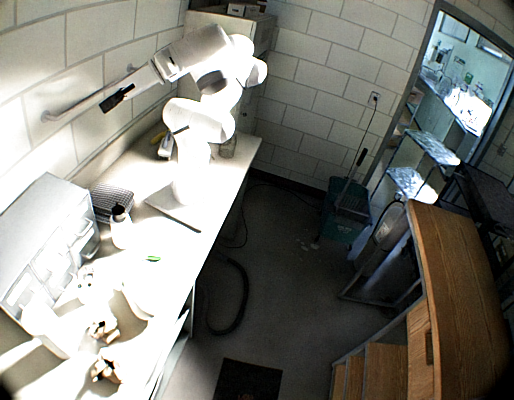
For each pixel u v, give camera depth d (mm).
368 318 1827
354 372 1267
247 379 1387
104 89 924
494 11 1254
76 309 699
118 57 1018
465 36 4242
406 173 2602
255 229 2318
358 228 2066
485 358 646
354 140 2325
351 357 1341
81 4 675
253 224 2355
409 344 883
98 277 807
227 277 1929
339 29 1827
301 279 2023
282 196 2686
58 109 793
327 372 1480
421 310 908
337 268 2152
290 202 2644
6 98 546
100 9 777
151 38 1194
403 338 1705
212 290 1828
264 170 2750
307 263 2145
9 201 664
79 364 572
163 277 872
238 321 1655
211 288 1838
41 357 537
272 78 2205
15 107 595
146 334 710
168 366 1282
